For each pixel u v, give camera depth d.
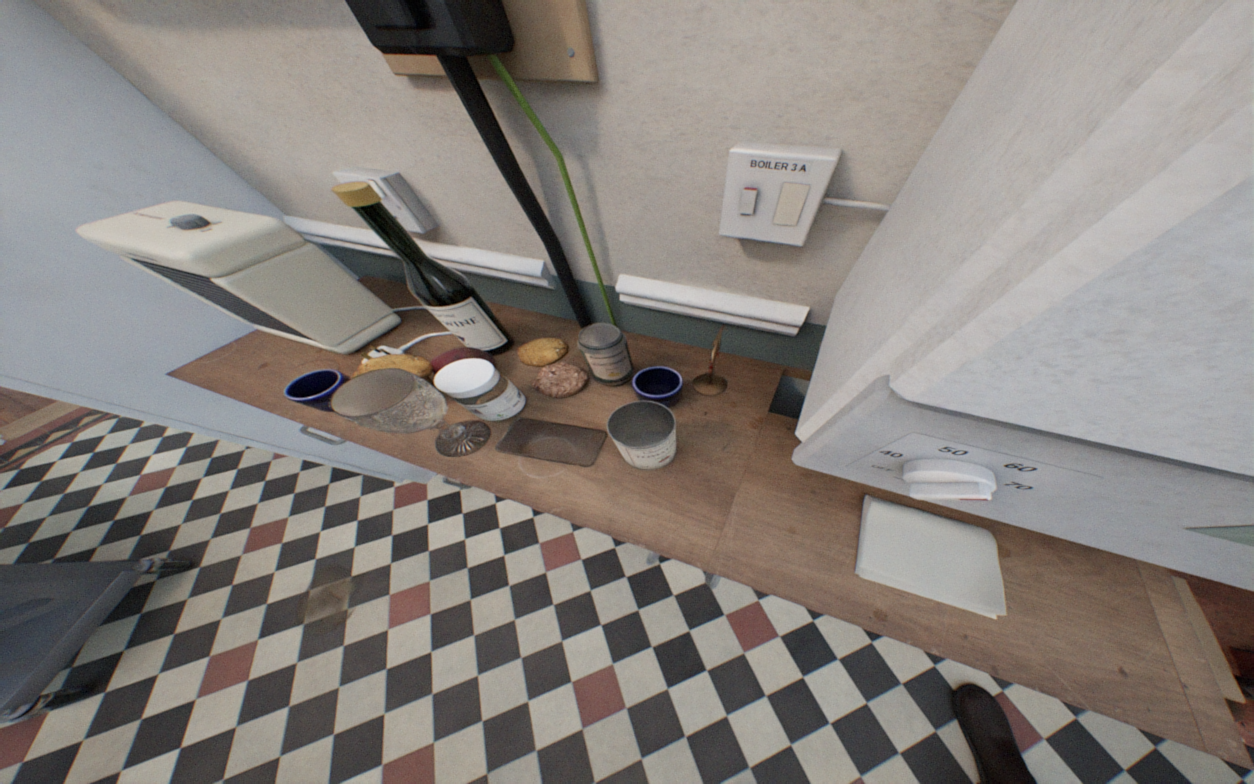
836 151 0.256
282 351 0.576
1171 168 0.053
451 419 0.477
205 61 0.377
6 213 0.408
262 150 0.480
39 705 0.746
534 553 1.035
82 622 0.810
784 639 0.889
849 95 0.234
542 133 0.304
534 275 0.509
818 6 0.204
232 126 0.456
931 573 0.337
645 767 0.742
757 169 0.269
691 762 0.747
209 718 0.800
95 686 0.840
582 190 0.371
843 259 0.346
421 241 0.547
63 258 0.451
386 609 0.942
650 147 0.308
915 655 0.865
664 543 0.365
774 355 0.528
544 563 1.017
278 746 0.769
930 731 0.775
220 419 0.650
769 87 0.244
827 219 0.315
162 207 0.443
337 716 0.801
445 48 0.237
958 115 0.191
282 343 0.590
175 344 0.564
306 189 0.530
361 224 0.568
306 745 0.770
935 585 0.330
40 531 1.093
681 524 0.378
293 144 0.450
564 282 0.499
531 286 0.572
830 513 0.385
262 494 1.170
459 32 0.226
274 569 1.013
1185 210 0.054
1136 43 0.071
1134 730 0.773
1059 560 0.350
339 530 1.086
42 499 1.165
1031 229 0.087
